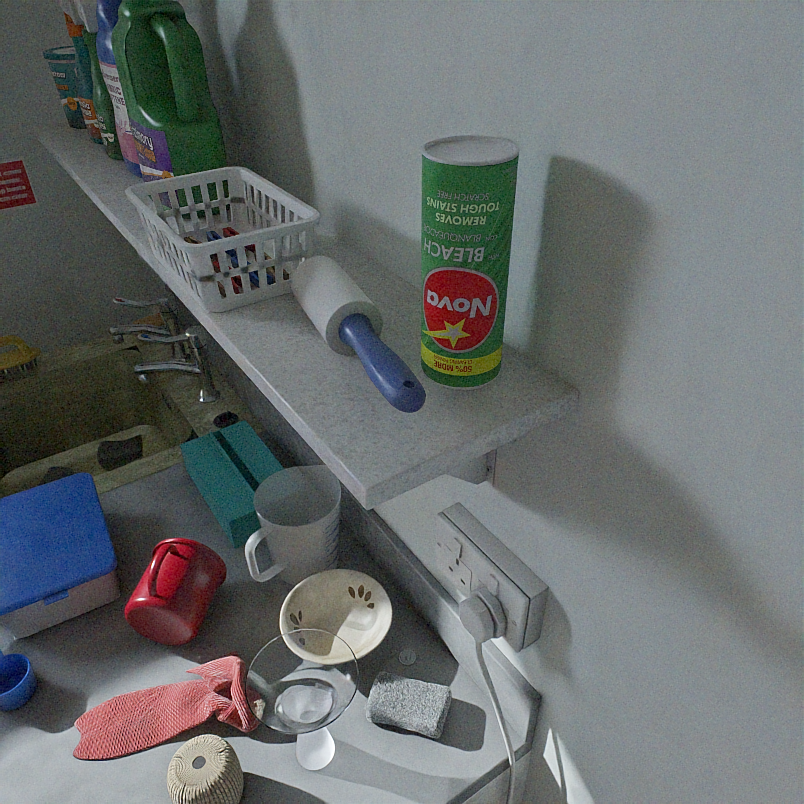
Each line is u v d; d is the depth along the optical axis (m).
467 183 0.434
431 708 0.805
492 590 0.686
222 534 1.077
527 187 0.502
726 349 0.406
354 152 0.695
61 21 1.511
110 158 1.072
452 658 0.890
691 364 0.431
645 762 0.626
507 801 0.831
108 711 0.831
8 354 1.472
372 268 0.718
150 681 0.869
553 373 0.548
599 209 0.452
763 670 0.467
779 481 0.406
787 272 0.359
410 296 0.663
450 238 0.458
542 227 0.502
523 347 0.570
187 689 0.838
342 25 0.635
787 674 0.451
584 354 0.511
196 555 0.916
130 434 1.651
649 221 0.422
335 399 0.521
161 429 1.620
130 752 0.793
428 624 0.927
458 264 0.467
